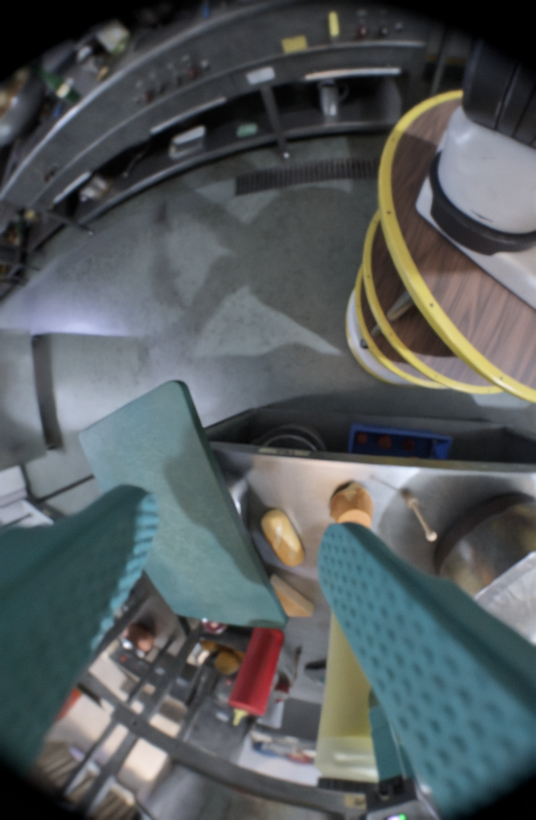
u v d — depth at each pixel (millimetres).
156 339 1375
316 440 822
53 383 1852
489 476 295
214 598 360
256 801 113
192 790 122
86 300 1488
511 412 907
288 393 1225
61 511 2465
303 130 698
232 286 1164
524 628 181
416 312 424
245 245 1087
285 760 1030
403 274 248
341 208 910
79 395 1741
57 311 1629
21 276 1755
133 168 951
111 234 1302
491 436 792
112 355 1517
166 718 1309
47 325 1717
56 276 1551
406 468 333
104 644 419
